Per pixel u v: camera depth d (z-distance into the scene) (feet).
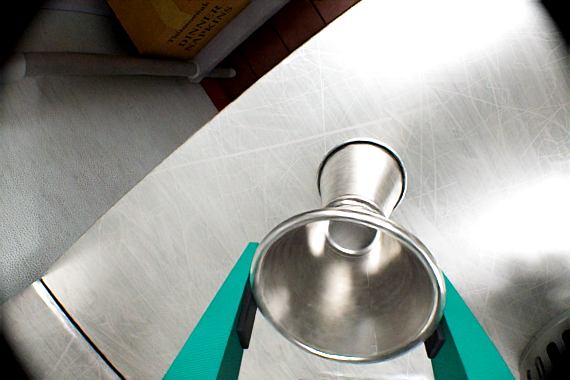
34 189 1.282
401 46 0.406
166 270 0.740
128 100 2.111
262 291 0.249
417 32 0.392
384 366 0.641
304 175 0.527
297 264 0.293
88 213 1.482
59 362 0.975
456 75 0.397
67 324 1.066
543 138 0.387
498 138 0.409
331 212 0.197
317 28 2.954
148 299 0.815
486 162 0.427
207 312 0.230
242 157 0.552
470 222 0.468
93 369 1.071
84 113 1.725
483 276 0.493
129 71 1.886
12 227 1.124
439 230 0.489
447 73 0.400
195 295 0.741
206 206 0.622
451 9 0.367
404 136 0.452
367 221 0.190
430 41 0.392
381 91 0.438
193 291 0.737
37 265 1.156
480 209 0.455
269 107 0.500
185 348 0.200
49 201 1.326
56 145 1.477
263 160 0.541
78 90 1.752
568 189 0.398
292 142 0.511
